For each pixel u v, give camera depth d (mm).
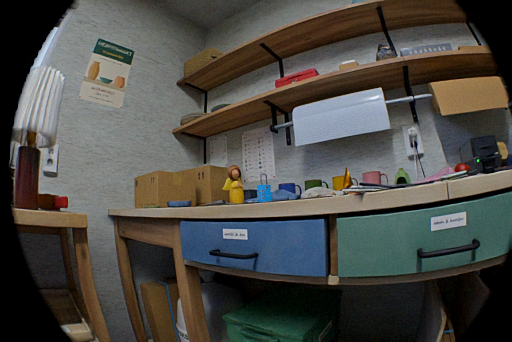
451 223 277
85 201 873
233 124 1368
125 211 837
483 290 320
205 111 1611
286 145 1238
